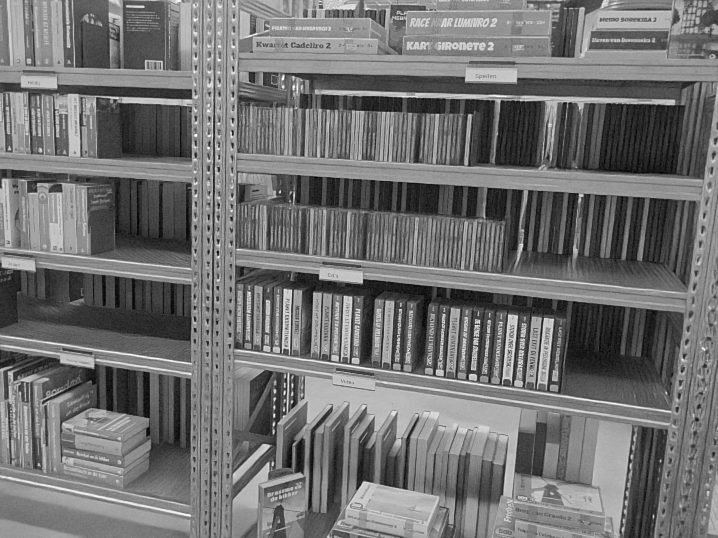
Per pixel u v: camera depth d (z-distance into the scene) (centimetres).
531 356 173.3
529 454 207.9
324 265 182.8
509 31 163.5
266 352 193.9
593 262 196.7
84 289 261.3
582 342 211.5
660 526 170.3
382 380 184.5
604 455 328.4
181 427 244.0
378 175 175.1
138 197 247.8
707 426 163.2
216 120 184.3
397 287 228.3
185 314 250.4
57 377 227.0
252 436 238.4
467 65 164.2
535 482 196.5
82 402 230.4
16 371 224.2
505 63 161.9
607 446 338.5
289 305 189.7
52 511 258.3
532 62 160.4
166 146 241.2
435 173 171.3
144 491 215.3
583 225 205.9
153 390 244.7
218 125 184.3
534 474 208.5
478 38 165.8
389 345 183.4
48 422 221.7
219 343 195.3
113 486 217.2
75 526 249.3
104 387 253.3
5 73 201.3
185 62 226.2
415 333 181.9
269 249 191.4
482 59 163.4
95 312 249.5
